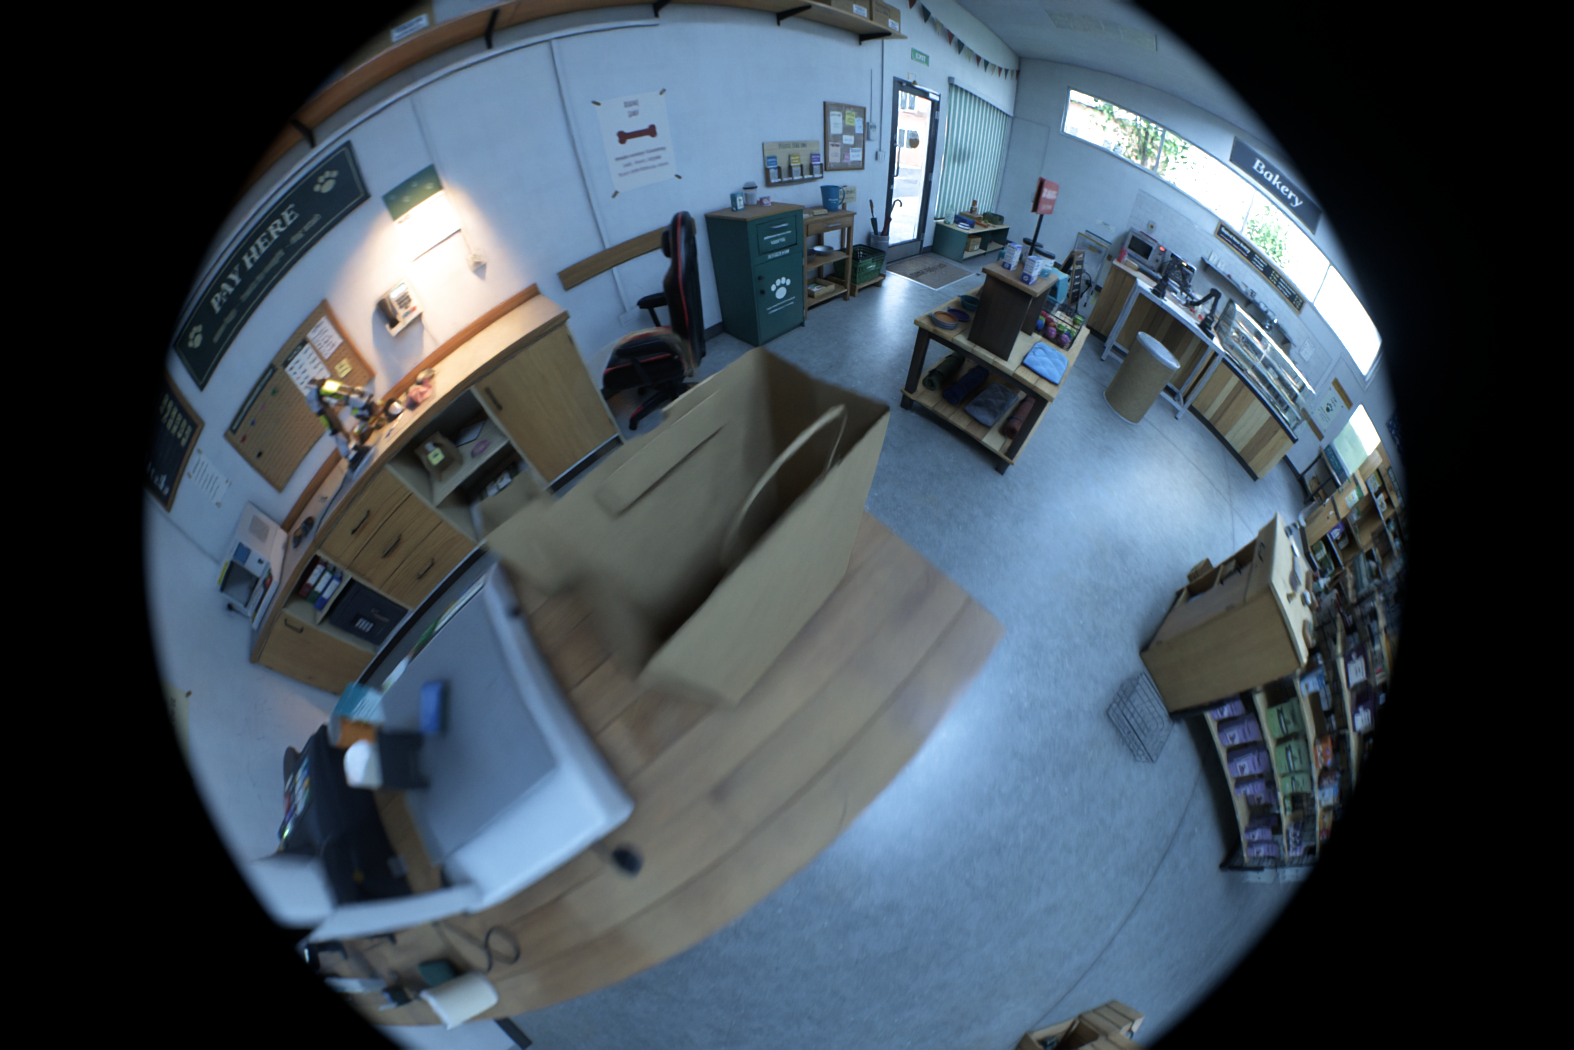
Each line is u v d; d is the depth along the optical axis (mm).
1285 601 392
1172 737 915
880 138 1973
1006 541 1559
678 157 1380
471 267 1088
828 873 937
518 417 1404
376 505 1002
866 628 509
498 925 248
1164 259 2266
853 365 2281
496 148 736
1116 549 1474
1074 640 1277
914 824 1005
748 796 400
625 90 870
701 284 2174
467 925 229
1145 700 1056
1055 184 762
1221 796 599
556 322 1249
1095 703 1115
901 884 882
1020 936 638
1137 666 1150
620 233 1546
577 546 280
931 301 2824
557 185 1103
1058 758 1034
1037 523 1595
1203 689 783
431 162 554
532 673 424
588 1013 487
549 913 283
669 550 397
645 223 1597
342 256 502
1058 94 1544
